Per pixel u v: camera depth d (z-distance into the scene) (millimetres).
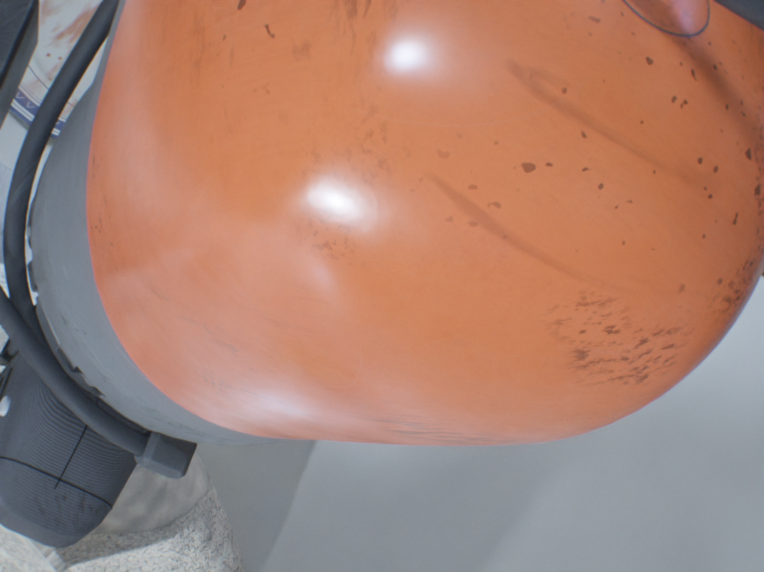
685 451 775
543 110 288
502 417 331
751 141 311
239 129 303
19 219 434
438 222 291
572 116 289
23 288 437
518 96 287
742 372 795
